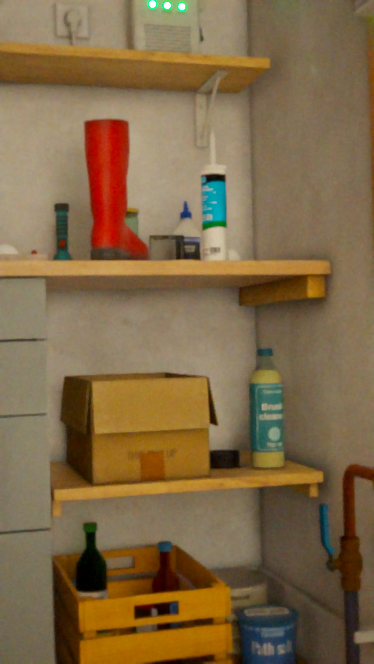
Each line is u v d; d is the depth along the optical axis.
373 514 1.703
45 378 1.704
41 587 1.698
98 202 1.768
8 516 1.683
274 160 2.139
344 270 1.796
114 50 1.971
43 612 1.698
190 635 1.772
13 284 1.690
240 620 1.907
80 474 1.911
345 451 1.811
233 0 2.283
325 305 1.885
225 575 2.132
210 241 1.818
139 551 2.146
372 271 1.684
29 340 1.838
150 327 2.215
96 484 1.771
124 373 2.196
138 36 2.078
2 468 1.681
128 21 2.209
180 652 1.766
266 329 2.215
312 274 1.846
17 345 1.691
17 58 1.954
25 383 1.694
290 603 2.060
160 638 1.756
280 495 2.152
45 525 1.701
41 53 1.928
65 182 2.163
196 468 1.826
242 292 2.247
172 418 1.800
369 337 1.701
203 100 2.250
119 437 1.784
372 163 1.640
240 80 2.163
